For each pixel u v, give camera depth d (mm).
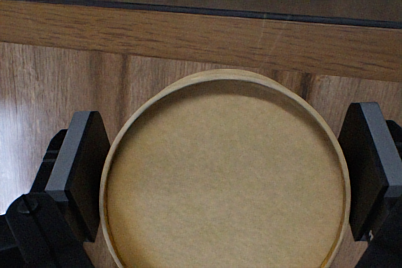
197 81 96
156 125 105
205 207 113
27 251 80
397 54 218
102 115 277
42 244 81
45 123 292
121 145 108
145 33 250
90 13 254
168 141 107
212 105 103
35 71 278
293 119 102
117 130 278
